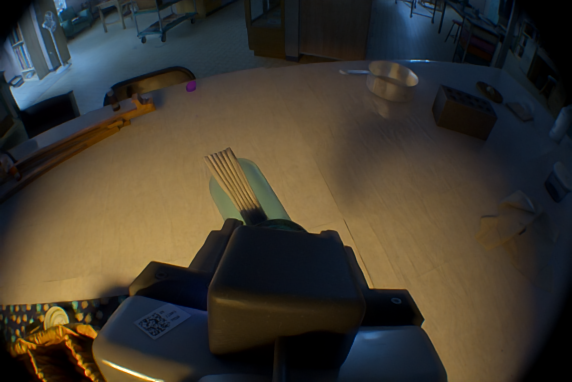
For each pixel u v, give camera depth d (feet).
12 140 7.283
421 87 3.345
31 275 1.752
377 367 0.183
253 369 0.178
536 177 2.349
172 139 2.723
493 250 1.854
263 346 0.174
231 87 3.275
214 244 0.441
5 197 2.299
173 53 9.650
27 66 10.131
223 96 3.156
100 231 2.070
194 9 12.027
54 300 1.646
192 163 2.505
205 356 0.183
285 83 3.295
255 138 2.680
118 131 2.864
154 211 2.192
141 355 0.169
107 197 2.291
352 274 0.200
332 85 3.267
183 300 0.249
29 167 2.609
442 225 2.042
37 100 9.036
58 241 1.993
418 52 9.734
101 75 9.264
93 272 1.833
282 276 0.188
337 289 0.178
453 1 9.362
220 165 0.598
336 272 0.200
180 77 3.581
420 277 1.791
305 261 0.212
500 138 2.755
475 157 2.525
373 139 2.658
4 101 6.823
